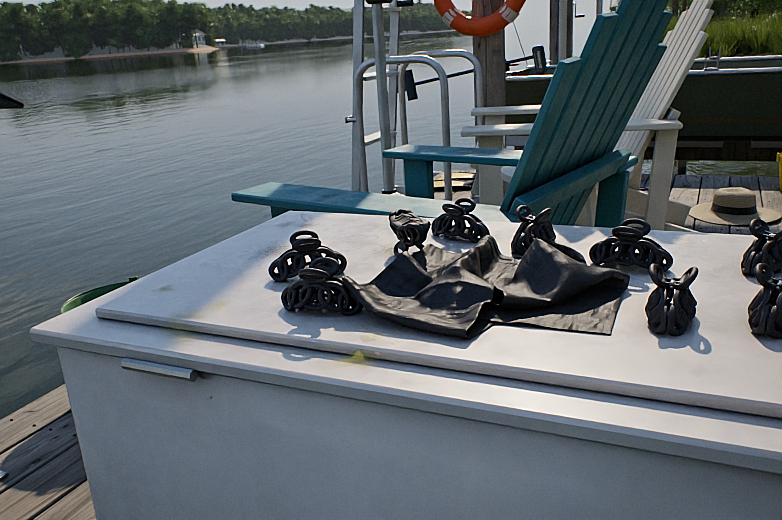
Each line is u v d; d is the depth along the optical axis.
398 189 4.083
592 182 1.629
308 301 0.808
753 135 4.328
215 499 0.833
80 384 0.874
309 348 0.754
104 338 0.821
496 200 2.639
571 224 1.870
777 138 4.329
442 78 3.229
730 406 0.582
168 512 0.879
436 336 0.734
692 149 5.738
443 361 0.686
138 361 0.791
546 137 1.334
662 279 0.731
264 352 0.756
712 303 0.771
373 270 0.953
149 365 0.782
